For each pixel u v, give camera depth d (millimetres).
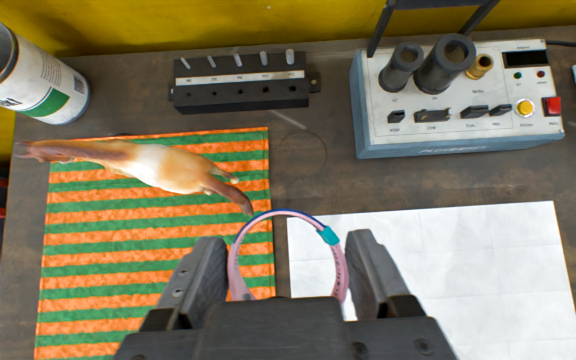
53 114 380
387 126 333
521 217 380
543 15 425
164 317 84
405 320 75
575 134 397
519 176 389
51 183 394
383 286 93
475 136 330
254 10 380
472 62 286
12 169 402
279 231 383
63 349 361
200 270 105
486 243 376
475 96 337
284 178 394
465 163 393
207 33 420
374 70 344
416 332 71
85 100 407
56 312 368
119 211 387
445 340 69
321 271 373
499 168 391
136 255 377
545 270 369
